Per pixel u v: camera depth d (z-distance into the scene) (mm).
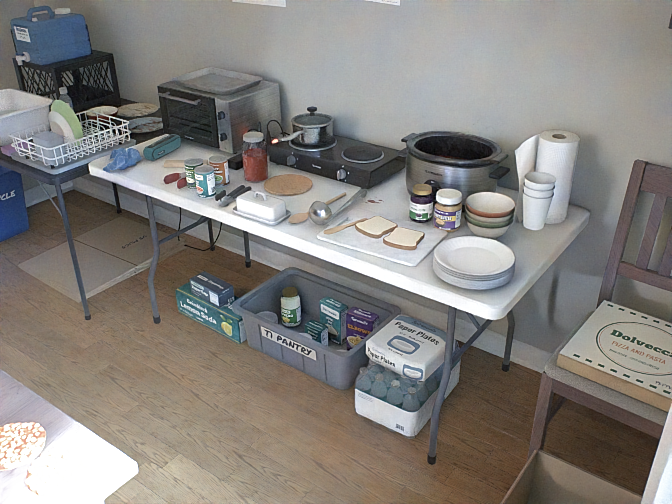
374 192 2451
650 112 2088
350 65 2687
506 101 2355
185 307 3045
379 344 2416
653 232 2127
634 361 1965
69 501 1248
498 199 2145
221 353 2833
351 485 2218
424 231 2161
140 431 2444
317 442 2387
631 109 2118
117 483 1300
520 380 2663
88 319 3053
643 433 2408
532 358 2713
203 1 3024
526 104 2316
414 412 2327
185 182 2503
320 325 2796
